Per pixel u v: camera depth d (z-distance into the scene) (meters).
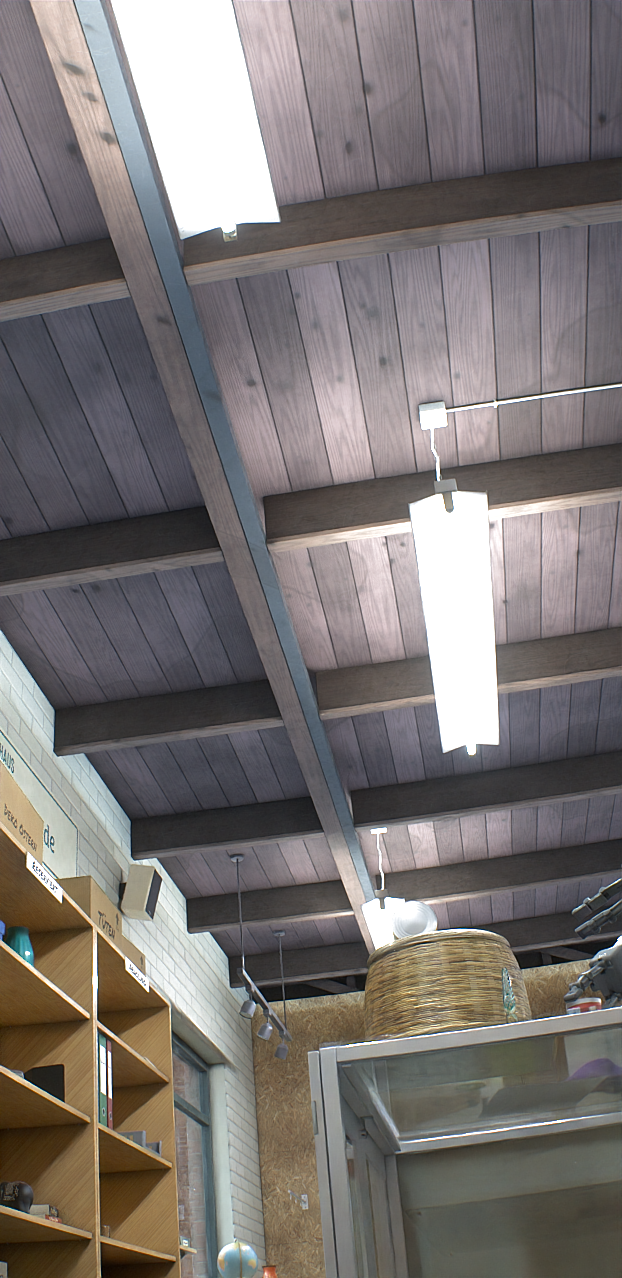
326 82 2.767
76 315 3.311
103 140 2.616
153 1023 4.738
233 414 3.706
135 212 2.794
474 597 3.771
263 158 2.368
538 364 3.631
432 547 3.535
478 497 3.349
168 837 5.956
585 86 2.821
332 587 4.516
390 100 2.823
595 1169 2.464
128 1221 4.309
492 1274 2.373
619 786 5.767
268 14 2.601
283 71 2.732
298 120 2.851
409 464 3.973
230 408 3.682
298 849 6.521
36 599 4.414
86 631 4.615
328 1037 8.248
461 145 2.949
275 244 2.977
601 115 2.895
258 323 3.404
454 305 3.407
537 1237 2.403
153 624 4.615
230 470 3.600
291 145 2.911
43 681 4.887
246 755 5.563
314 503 3.994
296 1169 7.765
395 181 3.030
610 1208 1.950
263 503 4.076
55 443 3.736
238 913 6.906
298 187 3.021
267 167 2.386
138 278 2.965
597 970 2.222
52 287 3.012
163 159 2.348
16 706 4.602
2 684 4.479
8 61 2.631
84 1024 3.759
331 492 4.010
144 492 3.973
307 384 3.626
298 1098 8.036
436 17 2.640
